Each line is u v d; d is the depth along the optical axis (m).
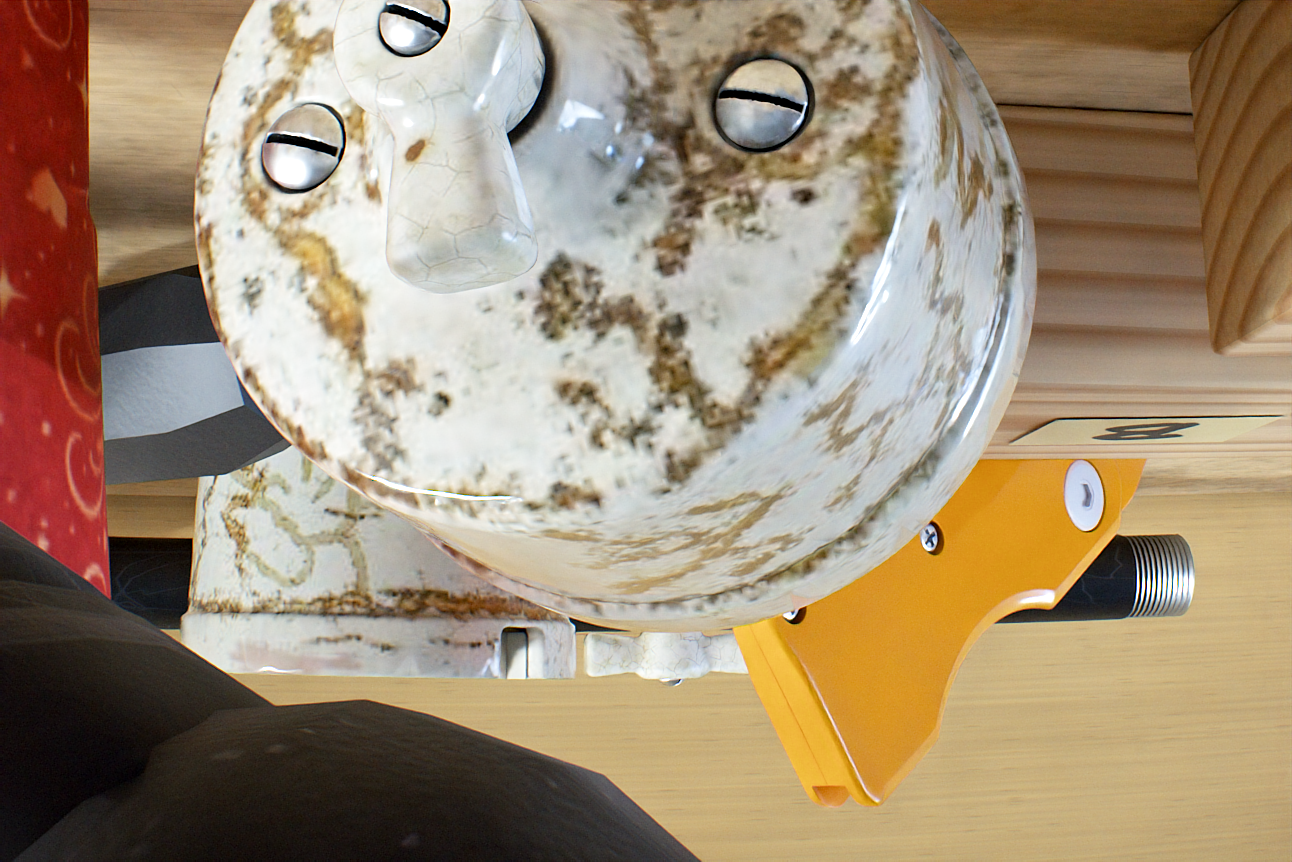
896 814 0.684
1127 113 0.284
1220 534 0.736
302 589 0.339
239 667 0.338
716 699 0.681
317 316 0.171
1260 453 0.340
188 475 0.310
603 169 0.164
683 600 0.191
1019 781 0.696
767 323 0.163
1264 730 0.720
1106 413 0.290
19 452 0.176
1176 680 0.718
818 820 0.678
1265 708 0.722
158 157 0.290
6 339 0.178
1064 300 0.274
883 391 0.174
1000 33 0.253
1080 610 0.647
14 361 0.178
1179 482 0.698
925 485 0.191
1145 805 0.703
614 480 0.162
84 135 0.200
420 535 0.344
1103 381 0.272
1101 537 0.366
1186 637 0.723
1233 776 0.713
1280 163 0.230
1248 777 0.714
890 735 0.313
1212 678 0.721
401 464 0.166
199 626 0.347
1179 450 0.331
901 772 0.314
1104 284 0.276
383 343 0.169
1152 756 0.709
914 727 0.317
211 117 0.182
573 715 0.670
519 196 0.152
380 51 0.152
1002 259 0.194
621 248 0.166
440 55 0.151
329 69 0.179
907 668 0.319
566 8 0.168
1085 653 0.714
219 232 0.177
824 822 0.678
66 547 0.180
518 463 0.164
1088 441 0.314
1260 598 0.733
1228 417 0.299
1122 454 0.333
